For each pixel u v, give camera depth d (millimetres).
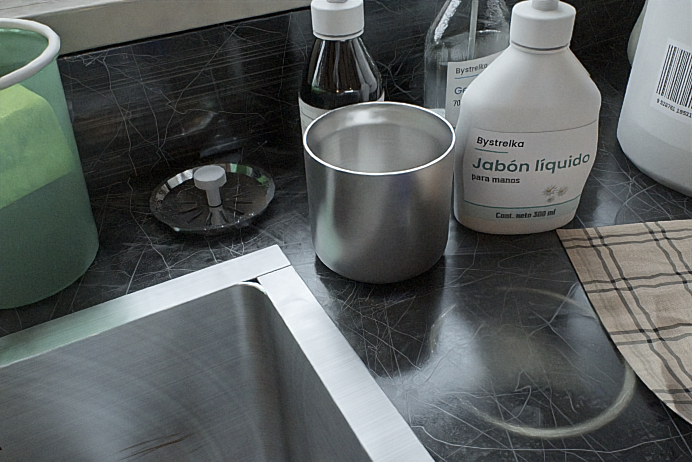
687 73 395
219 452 445
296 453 422
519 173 374
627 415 295
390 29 518
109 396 373
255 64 479
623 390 306
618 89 574
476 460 279
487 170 377
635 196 437
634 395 304
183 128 479
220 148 502
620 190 444
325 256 372
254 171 464
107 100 441
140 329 359
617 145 494
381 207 332
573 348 329
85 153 453
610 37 646
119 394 376
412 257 357
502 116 357
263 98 497
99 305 365
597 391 306
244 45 467
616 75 598
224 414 427
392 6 508
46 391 351
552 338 335
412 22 525
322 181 339
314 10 393
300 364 344
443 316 351
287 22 473
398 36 526
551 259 387
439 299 362
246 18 461
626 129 463
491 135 365
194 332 379
